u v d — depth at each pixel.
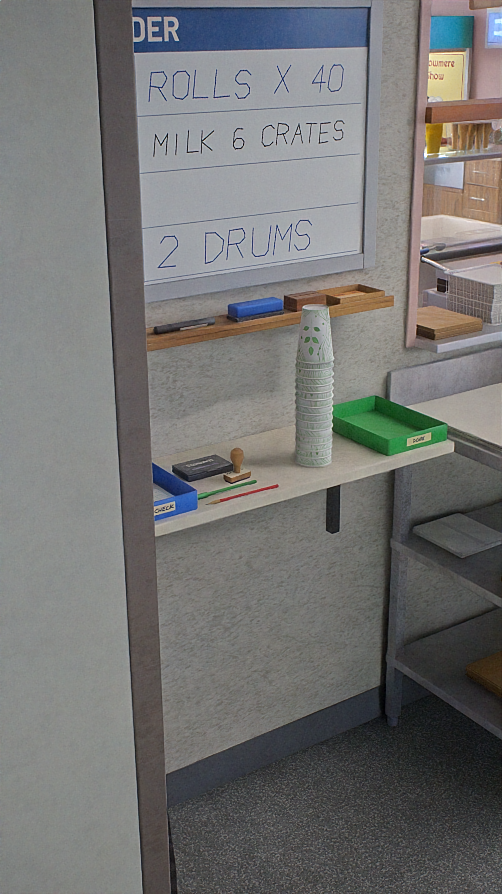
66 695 0.546
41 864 0.569
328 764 2.837
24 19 0.436
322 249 2.437
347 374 2.600
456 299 2.847
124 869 0.603
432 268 5.169
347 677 2.917
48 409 0.494
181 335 2.170
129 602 0.551
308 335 2.209
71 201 0.470
